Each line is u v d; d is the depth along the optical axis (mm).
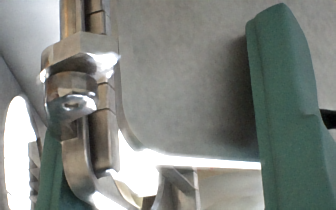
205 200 281
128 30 128
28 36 233
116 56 126
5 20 221
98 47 125
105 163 146
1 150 223
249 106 142
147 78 132
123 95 122
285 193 109
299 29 142
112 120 152
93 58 125
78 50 123
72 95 124
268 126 121
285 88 124
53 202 152
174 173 204
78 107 130
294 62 129
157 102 131
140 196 453
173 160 125
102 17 161
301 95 122
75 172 145
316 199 105
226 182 278
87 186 146
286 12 138
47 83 126
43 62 128
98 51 124
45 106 128
